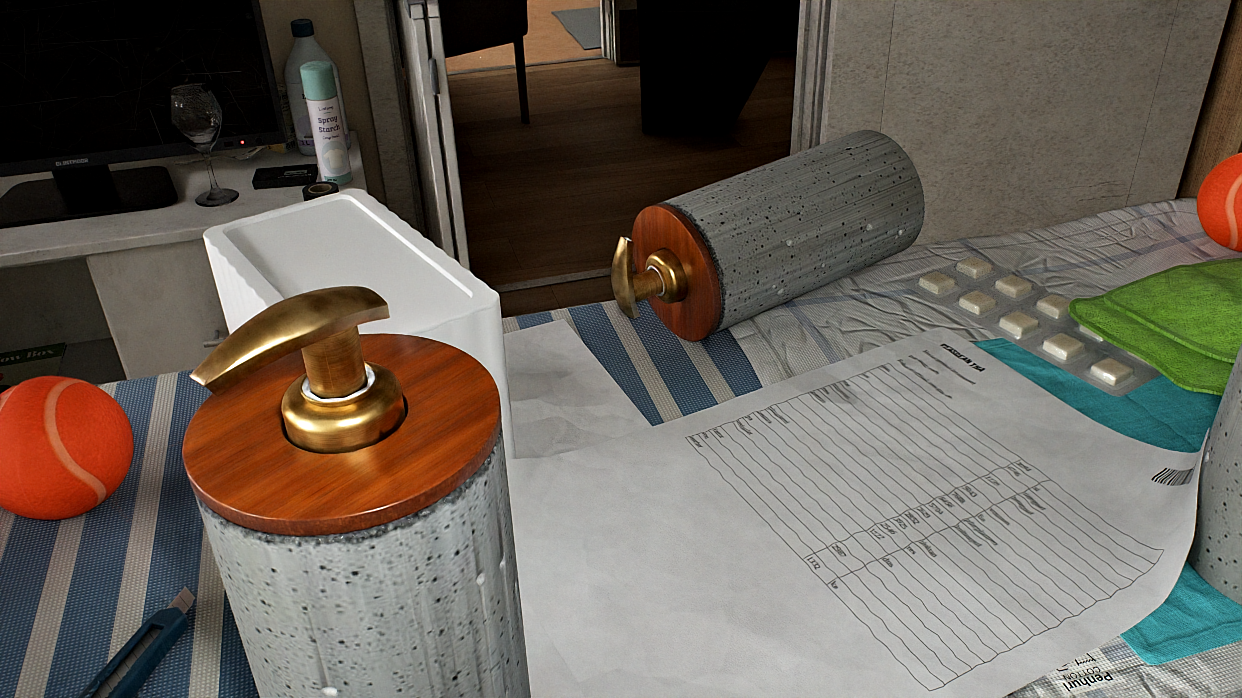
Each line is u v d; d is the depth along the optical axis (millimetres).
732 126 3349
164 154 1848
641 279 565
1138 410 526
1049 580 429
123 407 551
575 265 2575
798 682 388
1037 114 2410
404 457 254
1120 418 522
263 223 507
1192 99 2448
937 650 399
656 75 3208
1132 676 388
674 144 3241
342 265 468
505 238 2710
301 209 519
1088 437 507
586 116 3469
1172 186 2569
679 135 3305
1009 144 2441
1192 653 395
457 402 273
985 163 2459
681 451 507
